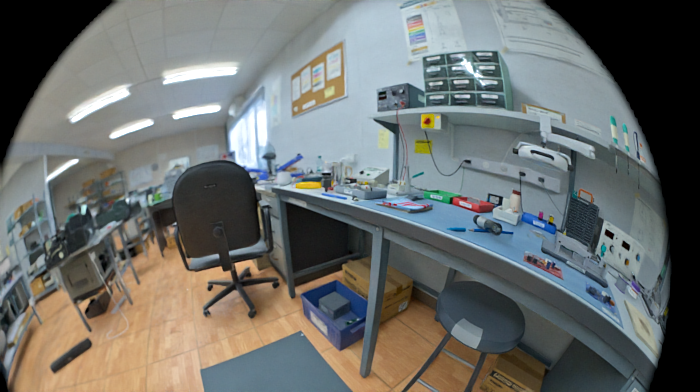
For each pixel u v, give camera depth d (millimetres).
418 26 621
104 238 1084
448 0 325
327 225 1617
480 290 605
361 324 1116
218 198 956
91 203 3888
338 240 1735
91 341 932
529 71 333
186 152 5835
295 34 1478
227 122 5613
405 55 834
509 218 509
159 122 3513
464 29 436
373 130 1340
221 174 899
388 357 1066
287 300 1544
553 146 449
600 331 127
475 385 819
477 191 901
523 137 567
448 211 593
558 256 290
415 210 557
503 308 512
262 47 1704
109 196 4567
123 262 1492
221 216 1013
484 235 407
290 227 1451
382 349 1119
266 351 1120
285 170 2430
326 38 1227
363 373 940
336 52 1227
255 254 1271
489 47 415
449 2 335
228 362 1032
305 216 1481
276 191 1136
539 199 617
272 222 1547
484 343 433
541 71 274
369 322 783
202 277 1857
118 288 1568
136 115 2396
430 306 1400
